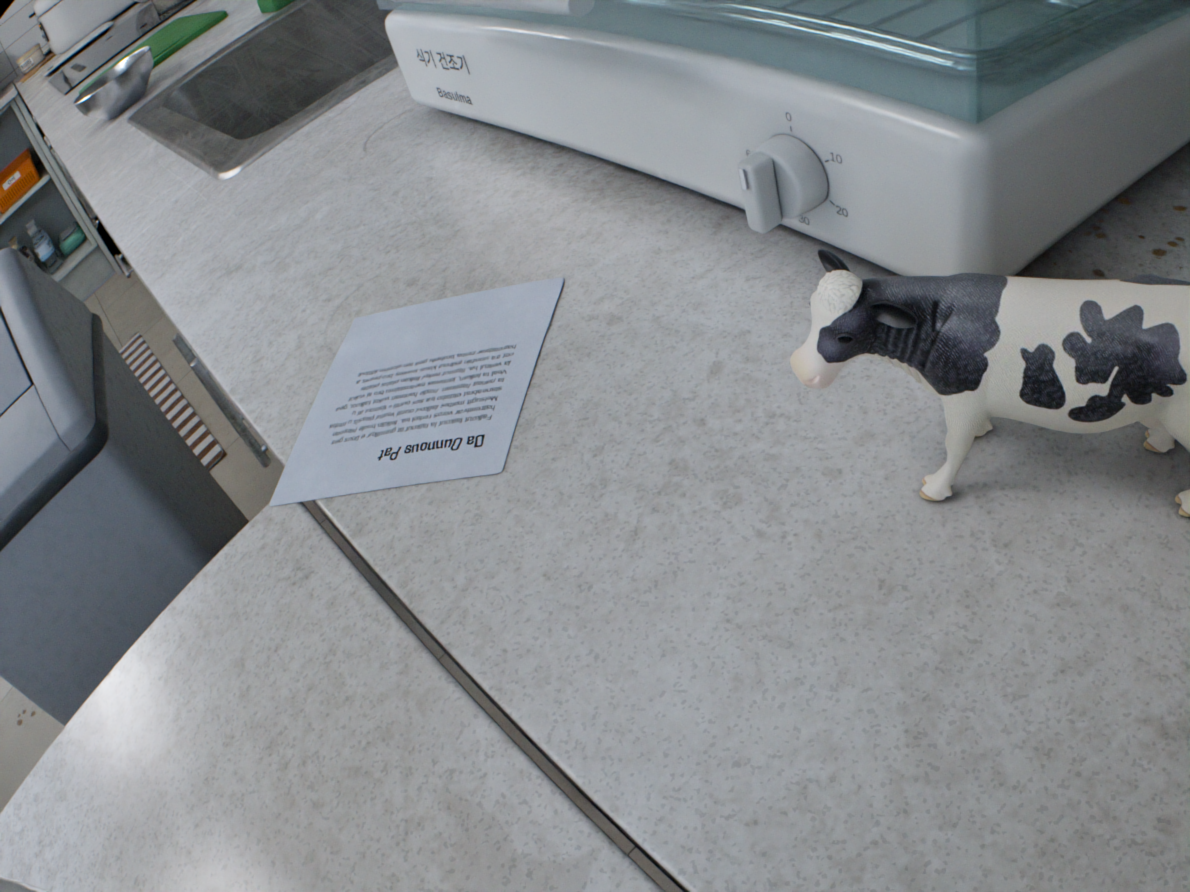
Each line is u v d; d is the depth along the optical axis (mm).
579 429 321
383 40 889
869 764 251
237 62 756
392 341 362
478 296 369
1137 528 280
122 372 973
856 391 317
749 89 297
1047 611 269
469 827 251
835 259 243
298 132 524
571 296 361
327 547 308
